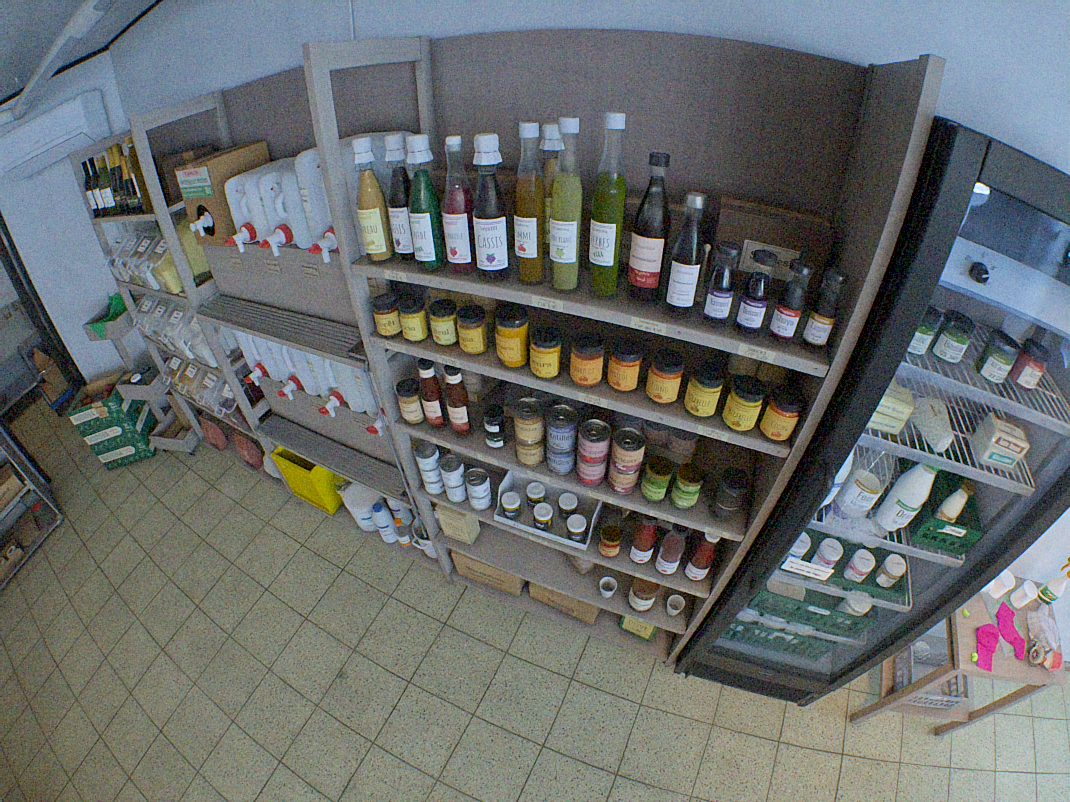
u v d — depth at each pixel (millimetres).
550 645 1775
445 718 1520
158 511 2123
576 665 1710
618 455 1026
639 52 778
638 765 1400
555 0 779
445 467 1376
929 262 473
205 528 2080
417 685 1613
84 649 1398
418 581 1976
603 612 1809
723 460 1197
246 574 1909
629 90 841
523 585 1877
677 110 834
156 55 1163
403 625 1808
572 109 913
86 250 1824
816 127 741
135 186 1128
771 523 962
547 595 1762
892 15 545
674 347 1054
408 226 869
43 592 1546
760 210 785
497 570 1751
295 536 2107
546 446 1229
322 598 1867
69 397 2910
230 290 1457
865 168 637
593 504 1426
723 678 1527
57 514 1902
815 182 814
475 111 990
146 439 2378
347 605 1854
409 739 1443
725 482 974
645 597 1407
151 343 1904
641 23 761
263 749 1310
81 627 1478
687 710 1556
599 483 1128
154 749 1170
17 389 2698
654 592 1403
